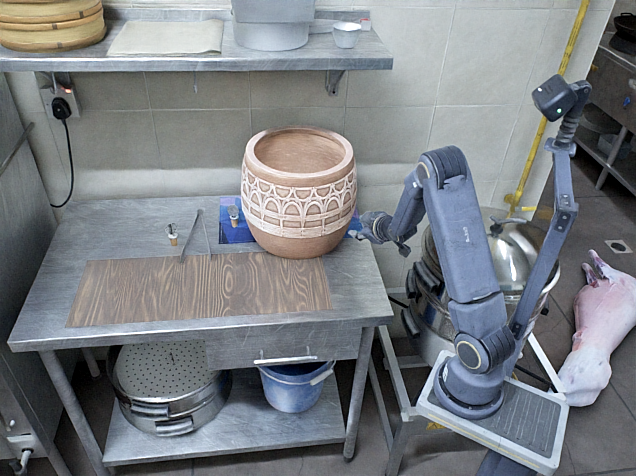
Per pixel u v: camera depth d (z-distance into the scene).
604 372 2.039
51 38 1.122
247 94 1.537
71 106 1.451
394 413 2.063
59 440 1.909
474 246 0.846
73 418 1.483
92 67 1.140
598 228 3.139
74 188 1.659
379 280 1.436
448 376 0.943
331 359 1.428
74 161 1.599
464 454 1.938
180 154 1.633
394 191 1.840
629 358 2.342
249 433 1.751
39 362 1.499
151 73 1.459
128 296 1.343
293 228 1.378
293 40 1.219
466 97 1.640
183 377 1.741
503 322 0.883
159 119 1.550
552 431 0.929
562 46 1.574
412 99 1.620
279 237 1.410
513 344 0.880
